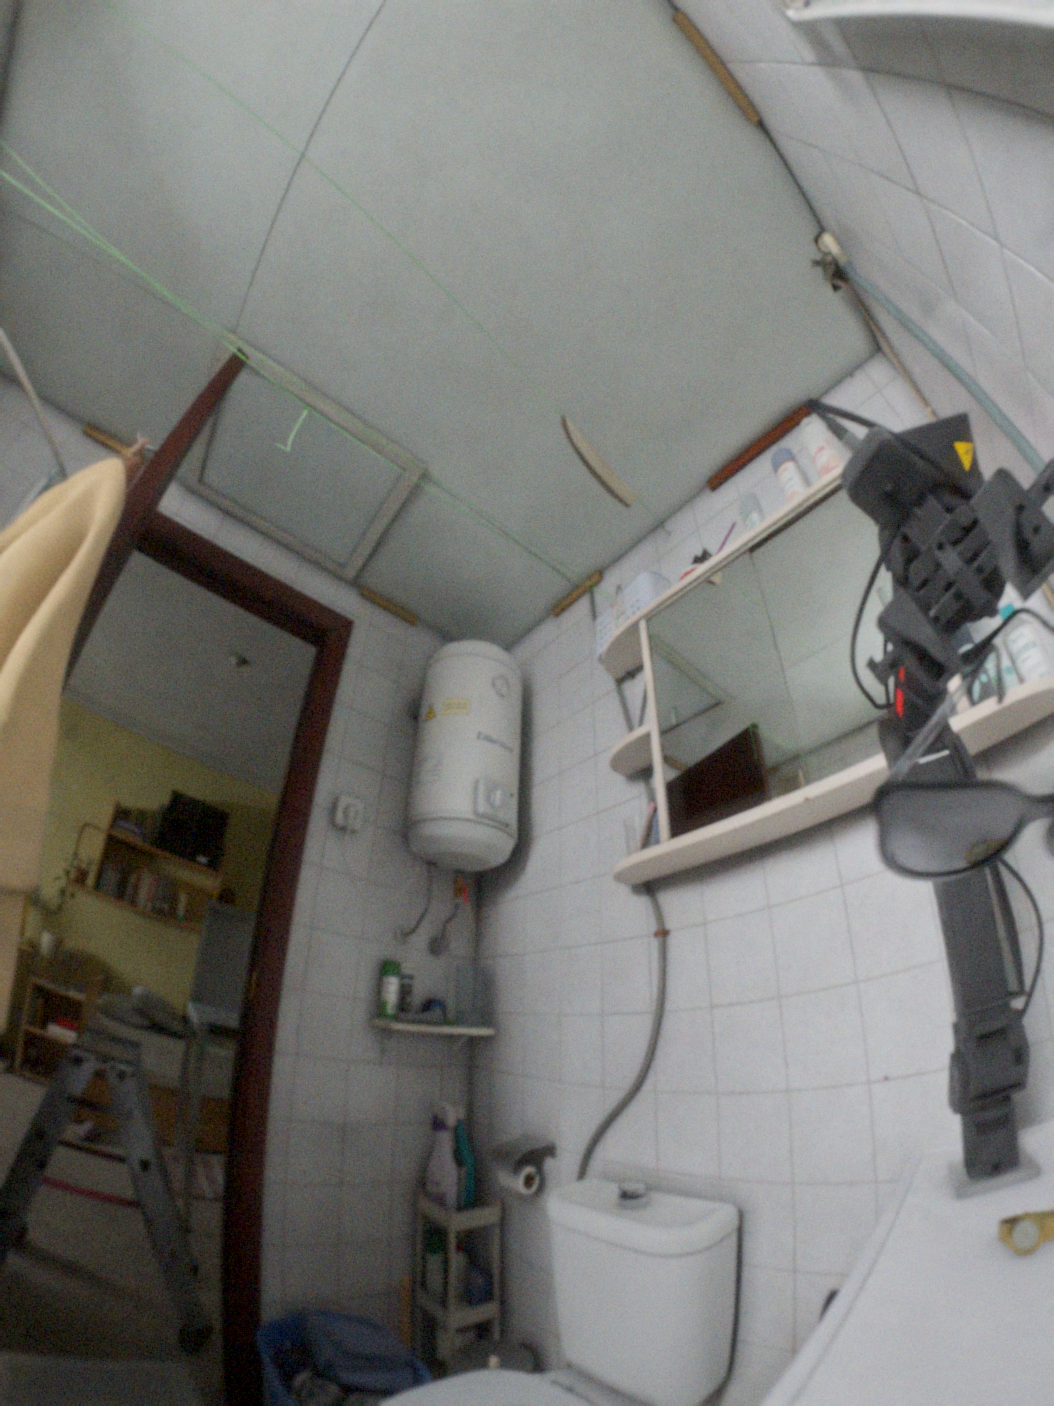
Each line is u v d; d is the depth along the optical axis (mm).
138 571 2090
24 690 367
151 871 3079
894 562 372
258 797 3981
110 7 364
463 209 855
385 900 1242
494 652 1572
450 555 1612
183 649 2598
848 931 712
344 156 747
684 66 630
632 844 1071
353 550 1585
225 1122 2119
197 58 521
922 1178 314
